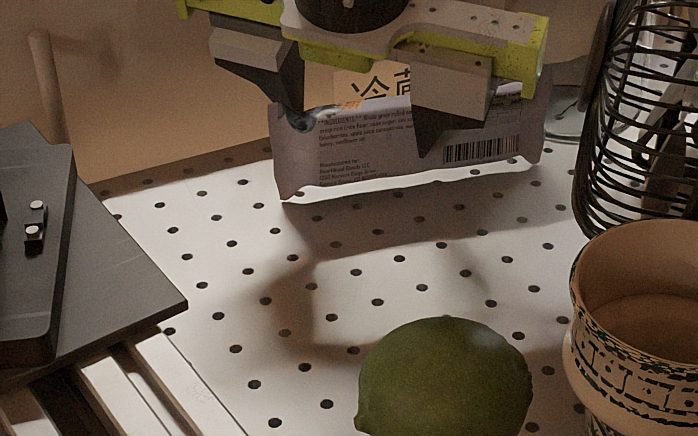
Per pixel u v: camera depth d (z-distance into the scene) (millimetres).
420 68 503
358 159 587
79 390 464
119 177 626
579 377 372
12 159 529
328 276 548
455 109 516
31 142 570
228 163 634
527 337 508
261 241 573
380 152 587
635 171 413
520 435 459
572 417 466
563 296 531
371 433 426
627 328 410
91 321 454
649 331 412
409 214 589
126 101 725
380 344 432
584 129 478
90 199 526
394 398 412
